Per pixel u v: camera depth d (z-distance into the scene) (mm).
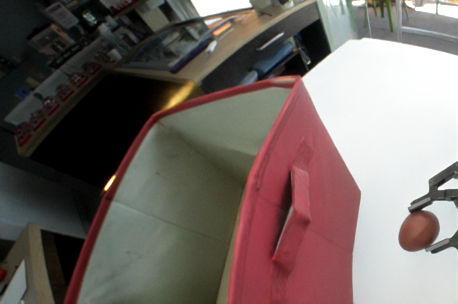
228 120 191
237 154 252
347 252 339
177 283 178
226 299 252
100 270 82
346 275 321
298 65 1033
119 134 950
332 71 587
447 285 370
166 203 172
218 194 274
